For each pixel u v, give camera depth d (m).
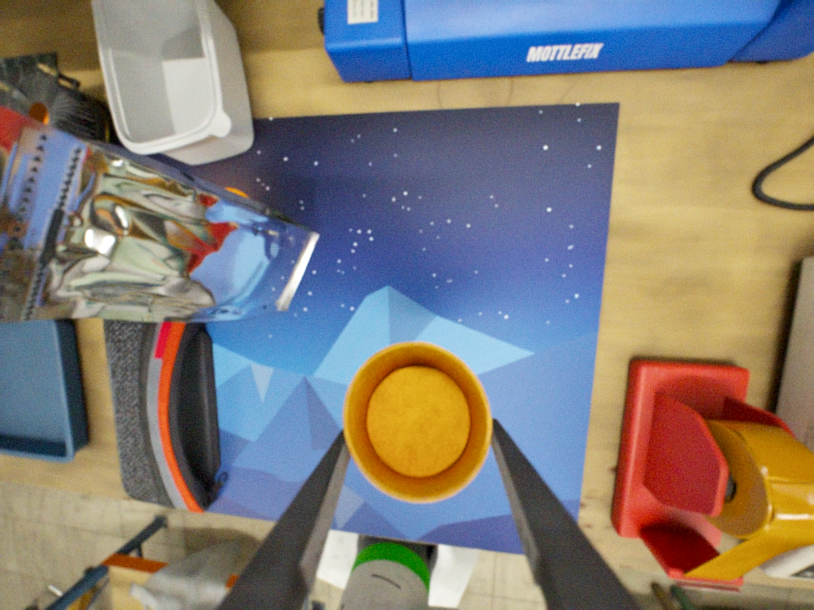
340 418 0.375
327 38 0.270
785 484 0.204
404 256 0.340
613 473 0.342
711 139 0.290
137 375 0.366
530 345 0.334
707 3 0.231
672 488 0.276
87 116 0.344
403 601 0.389
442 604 0.544
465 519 0.370
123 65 0.305
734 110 0.285
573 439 0.340
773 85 0.278
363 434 0.159
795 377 0.283
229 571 1.235
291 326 0.368
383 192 0.335
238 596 0.082
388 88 0.323
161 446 0.358
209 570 1.224
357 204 0.340
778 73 0.276
